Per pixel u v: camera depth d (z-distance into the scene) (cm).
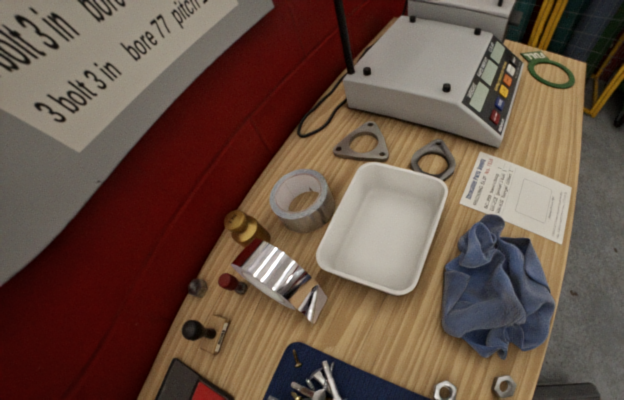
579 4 132.9
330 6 44.9
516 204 44.5
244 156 44.3
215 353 38.3
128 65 22.0
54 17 18.4
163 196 32.7
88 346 28.6
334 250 40.9
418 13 51.8
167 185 32.6
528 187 45.5
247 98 39.0
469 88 43.3
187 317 41.3
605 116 168.2
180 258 39.5
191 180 36.1
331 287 41.7
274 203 41.4
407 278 41.1
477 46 47.6
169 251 36.9
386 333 39.1
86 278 26.3
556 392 94.6
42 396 26.2
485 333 38.1
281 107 47.2
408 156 48.8
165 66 24.6
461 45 47.8
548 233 42.6
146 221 31.5
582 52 139.5
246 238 39.4
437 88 43.1
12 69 17.7
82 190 22.3
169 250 36.9
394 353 38.2
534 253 37.9
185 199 36.4
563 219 43.3
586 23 127.7
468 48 47.3
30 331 23.6
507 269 39.5
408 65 45.8
